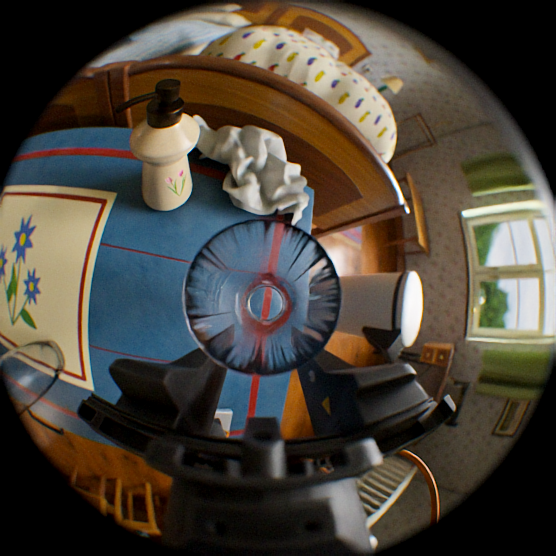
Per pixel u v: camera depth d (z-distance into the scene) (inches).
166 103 2.48
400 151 64.84
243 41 4.06
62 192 3.95
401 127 49.00
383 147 13.58
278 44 4.73
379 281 23.99
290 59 6.09
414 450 33.21
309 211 13.04
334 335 44.88
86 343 5.26
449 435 24.34
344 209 23.17
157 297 7.73
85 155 4.41
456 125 27.17
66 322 4.60
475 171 27.73
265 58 6.01
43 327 3.41
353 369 2.43
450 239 45.79
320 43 14.31
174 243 8.23
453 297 43.21
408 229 64.57
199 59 3.99
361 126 11.79
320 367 2.80
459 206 38.96
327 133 11.06
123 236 6.73
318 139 11.99
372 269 55.75
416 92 25.20
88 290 5.60
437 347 35.41
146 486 13.47
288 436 36.89
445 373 29.72
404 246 65.98
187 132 3.89
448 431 25.77
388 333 20.40
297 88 7.05
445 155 41.39
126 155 6.22
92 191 5.33
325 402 2.47
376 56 17.08
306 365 3.45
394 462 24.68
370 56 18.27
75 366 4.54
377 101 9.75
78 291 5.22
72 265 4.99
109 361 5.94
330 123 9.90
